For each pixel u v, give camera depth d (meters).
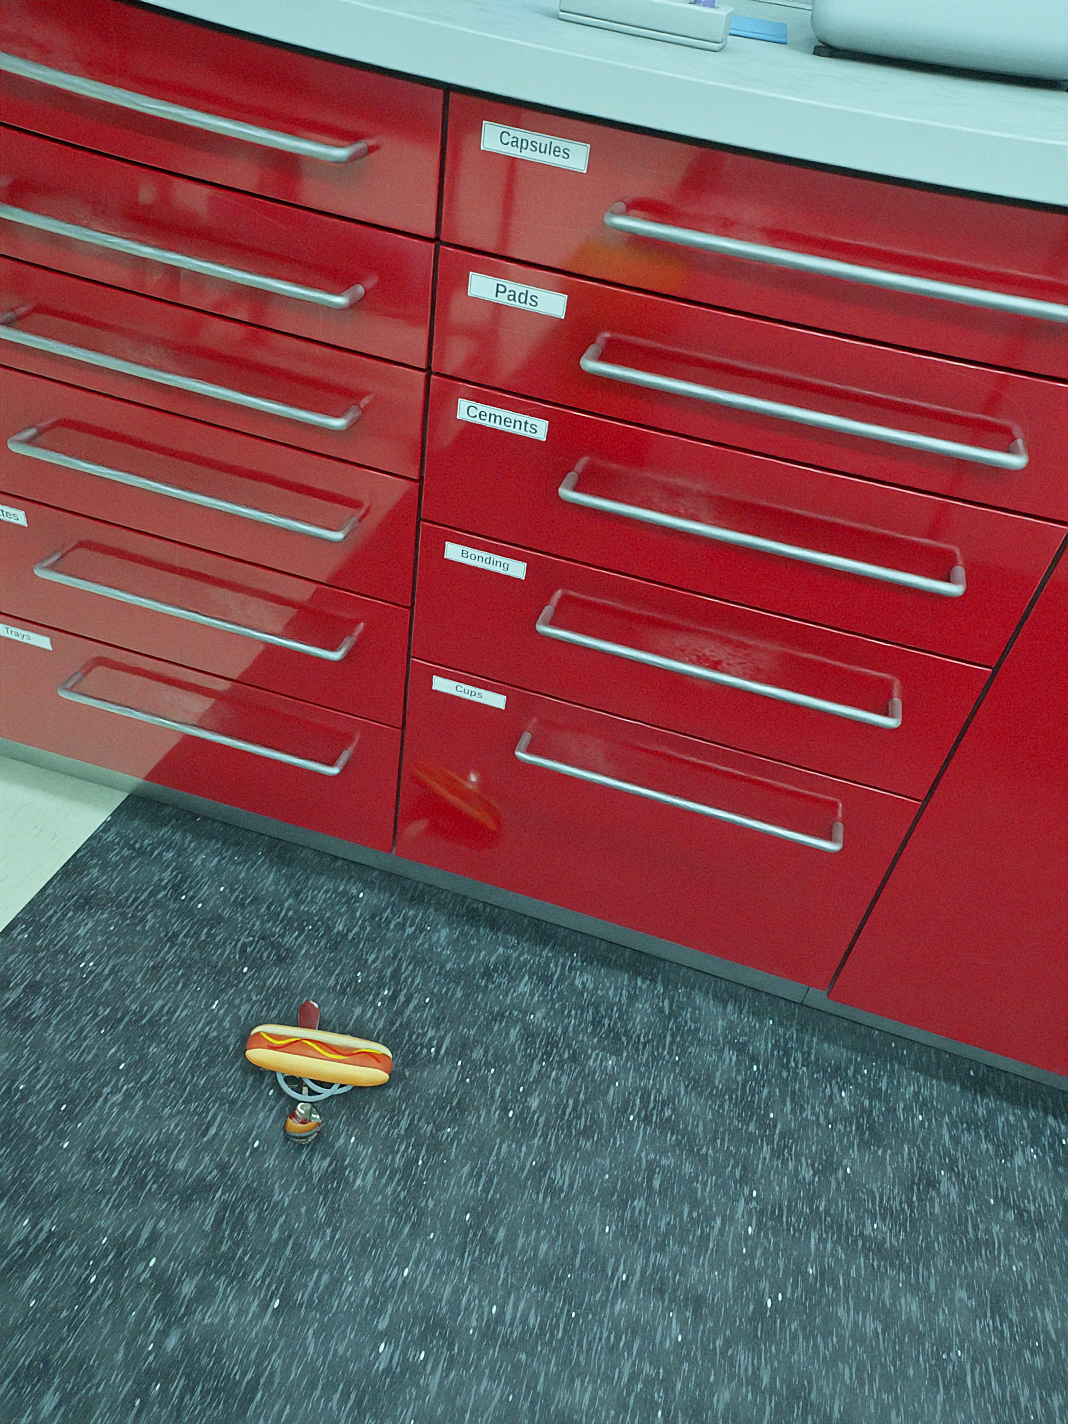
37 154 0.827
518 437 0.849
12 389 0.958
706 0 0.767
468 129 0.730
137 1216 0.968
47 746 1.240
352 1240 0.975
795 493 0.814
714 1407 0.916
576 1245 1.000
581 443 0.837
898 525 0.808
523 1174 1.044
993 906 0.999
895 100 0.699
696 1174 1.070
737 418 0.793
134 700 1.155
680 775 1.009
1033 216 0.674
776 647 0.898
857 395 0.761
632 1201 1.039
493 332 0.805
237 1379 0.884
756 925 1.099
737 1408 0.919
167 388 0.913
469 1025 1.164
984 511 0.785
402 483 0.903
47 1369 0.876
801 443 0.791
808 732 0.940
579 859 1.114
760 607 0.880
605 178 0.724
